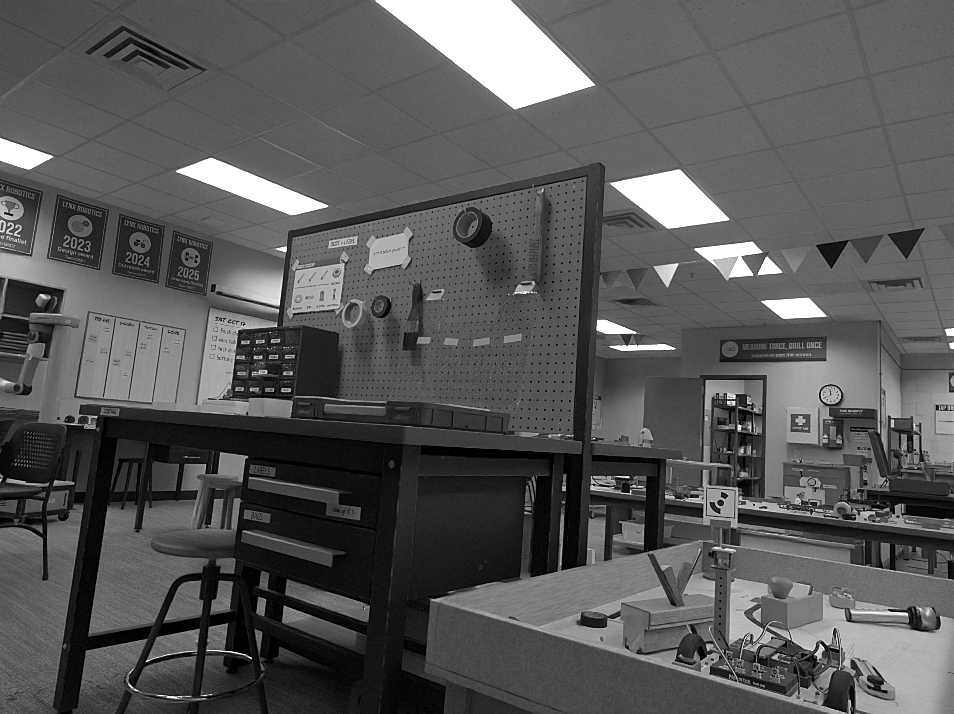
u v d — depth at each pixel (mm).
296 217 6387
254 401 1609
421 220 2165
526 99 3850
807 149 4217
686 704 817
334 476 1311
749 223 5622
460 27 3220
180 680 2205
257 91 4009
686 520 8786
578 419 1694
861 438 8830
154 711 1961
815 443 9040
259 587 2411
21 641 2455
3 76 4062
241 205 6160
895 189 4718
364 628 2048
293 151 4851
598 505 8146
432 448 1888
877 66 3291
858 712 986
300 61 3642
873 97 3565
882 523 2749
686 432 10190
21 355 5527
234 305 7475
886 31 3022
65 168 5549
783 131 4010
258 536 1377
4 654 2316
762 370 9744
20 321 5708
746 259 5496
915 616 1522
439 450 1870
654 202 5292
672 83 3581
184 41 3533
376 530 1225
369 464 1266
